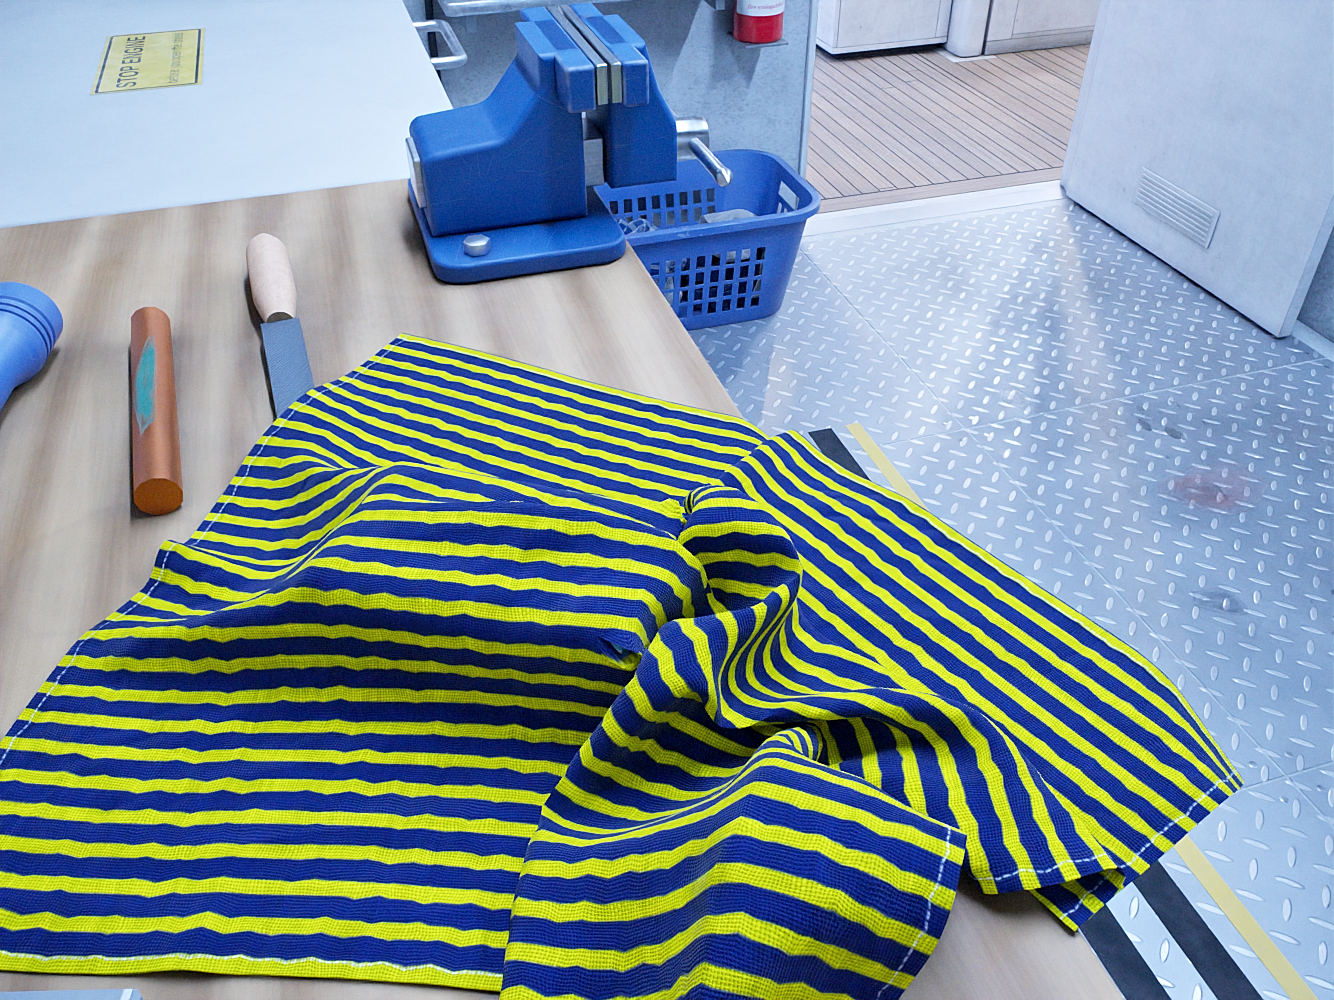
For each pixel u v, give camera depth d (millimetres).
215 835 386
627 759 396
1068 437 2127
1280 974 1279
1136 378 2292
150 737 421
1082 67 3900
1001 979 345
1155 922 1332
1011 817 371
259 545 508
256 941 354
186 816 393
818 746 400
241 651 431
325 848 381
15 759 413
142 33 1181
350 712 426
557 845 365
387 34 1174
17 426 588
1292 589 1789
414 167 719
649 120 730
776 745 359
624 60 672
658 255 2284
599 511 444
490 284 712
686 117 777
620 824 383
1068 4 3989
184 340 659
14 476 554
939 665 447
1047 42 4055
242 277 722
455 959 349
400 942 354
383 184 842
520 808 394
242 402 605
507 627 398
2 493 543
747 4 2331
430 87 1037
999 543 1883
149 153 911
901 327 2465
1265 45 2280
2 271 731
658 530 427
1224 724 1571
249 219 793
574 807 388
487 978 344
